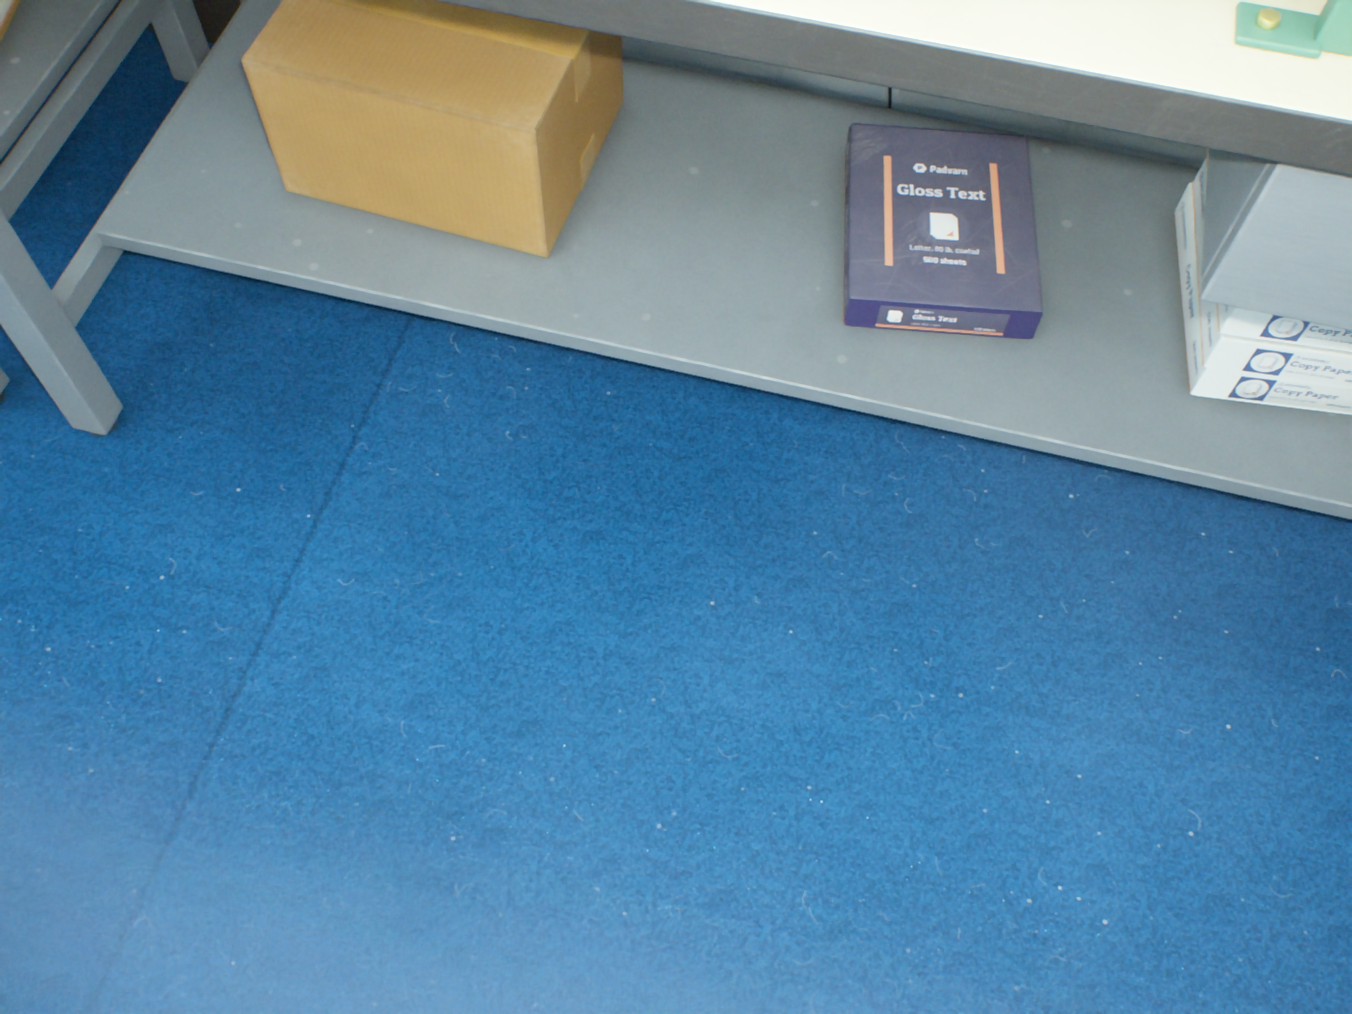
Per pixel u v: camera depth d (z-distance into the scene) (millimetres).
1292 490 1349
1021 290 1418
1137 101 751
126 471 1590
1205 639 1505
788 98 1637
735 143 1593
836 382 1407
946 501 1595
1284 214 831
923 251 1444
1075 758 1426
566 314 1448
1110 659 1489
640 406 1658
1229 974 1311
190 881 1335
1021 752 1428
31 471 1587
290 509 1567
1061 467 1625
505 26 1397
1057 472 1621
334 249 1489
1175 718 1453
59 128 1639
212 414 1636
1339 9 730
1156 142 1715
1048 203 1553
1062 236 1526
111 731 1416
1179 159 1729
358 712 1434
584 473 1604
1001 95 772
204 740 1414
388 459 1608
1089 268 1501
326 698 1442
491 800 1386
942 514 1585
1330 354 1314
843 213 1537
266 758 1405
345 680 1454
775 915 1331
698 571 1536
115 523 1551
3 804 1372
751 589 1525
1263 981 1308
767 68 1774
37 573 1514
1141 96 747
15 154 1590
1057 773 1417
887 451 1631
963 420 1386
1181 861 1369
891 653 1487
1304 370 1339
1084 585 1538
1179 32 762
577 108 1439
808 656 1482
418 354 1693
